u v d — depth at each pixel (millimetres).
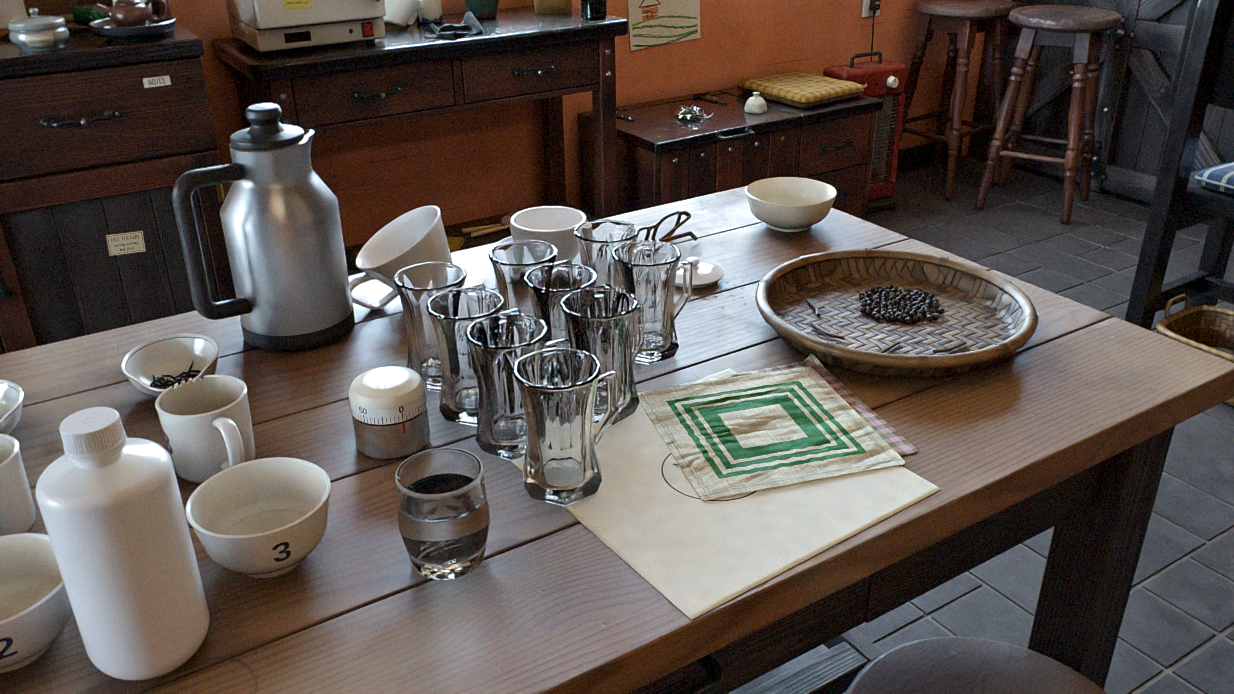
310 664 635
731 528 752
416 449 847
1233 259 3183
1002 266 3162
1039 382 942
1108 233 3402
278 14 2255
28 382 974
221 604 687
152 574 587
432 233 1071
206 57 2538
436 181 2998
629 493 793
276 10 2249
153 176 2104
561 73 2672
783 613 713
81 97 1979
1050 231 3428
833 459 827
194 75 2073
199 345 980
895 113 3540
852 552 730
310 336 1017
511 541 743
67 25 2136
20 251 2030
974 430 869
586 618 669
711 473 812
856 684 1027
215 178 936
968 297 1104
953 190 3721
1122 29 3537
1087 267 3144
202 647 650
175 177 2127
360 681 622
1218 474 2135
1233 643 1699
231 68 2578
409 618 671
